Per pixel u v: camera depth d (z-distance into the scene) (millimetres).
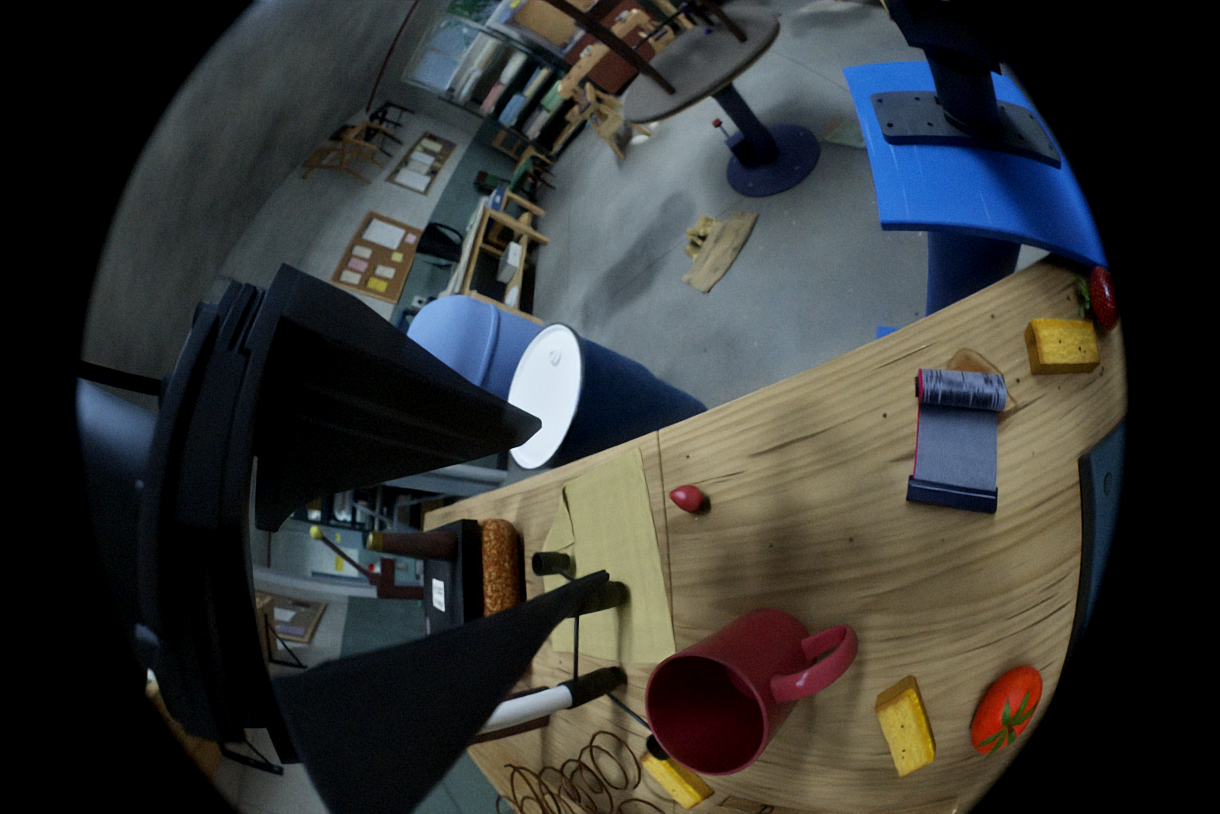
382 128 1930
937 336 132
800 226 1023
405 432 76
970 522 98
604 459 372
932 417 132
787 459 213
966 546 96
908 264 674
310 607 1084
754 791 132
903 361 153
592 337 2005
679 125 1754
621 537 325
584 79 2894
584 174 2793
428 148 2880
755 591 206
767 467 224
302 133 1363
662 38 1215
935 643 92
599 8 494
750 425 243
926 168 105
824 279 934
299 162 1633
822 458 192
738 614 211
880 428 162
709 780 165
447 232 2826
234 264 1220
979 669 53
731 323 1237
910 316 676
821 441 195
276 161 1226
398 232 2413
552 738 330
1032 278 57
